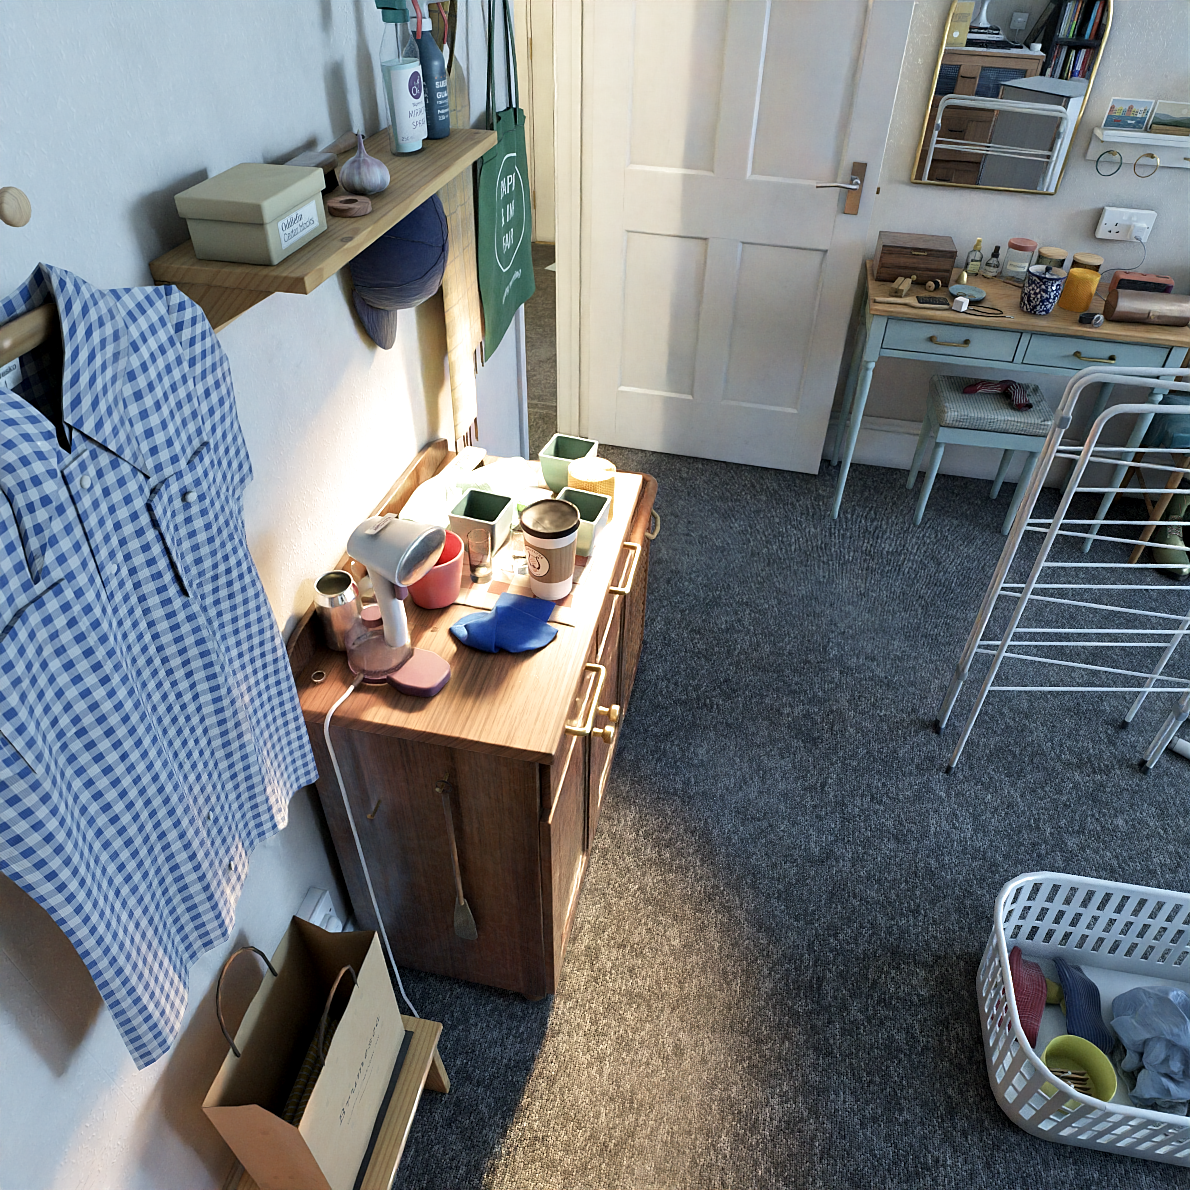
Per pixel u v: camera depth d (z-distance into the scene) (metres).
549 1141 1.528
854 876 1.947
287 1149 1.132
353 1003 1.165
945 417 2.721
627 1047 1.654
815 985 1.754
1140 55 2.374
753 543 2.902
